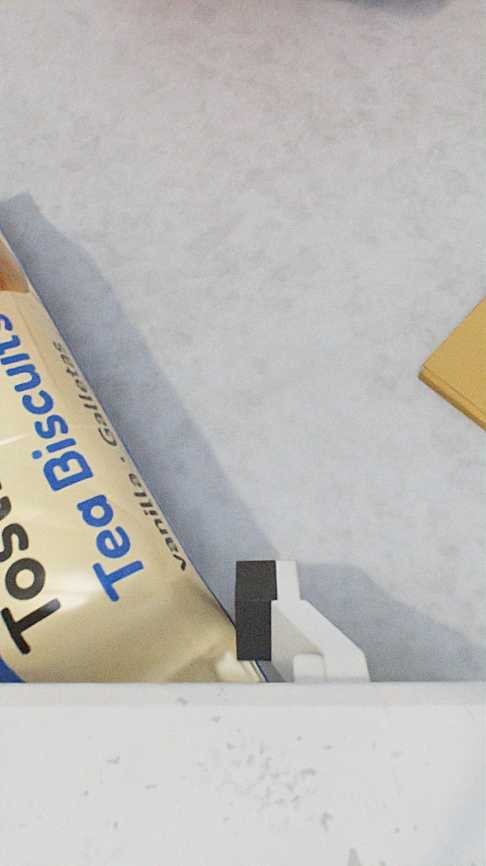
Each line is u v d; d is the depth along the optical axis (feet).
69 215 0.742
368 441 0.636
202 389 0.665
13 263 0.562
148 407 0.663
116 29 0.824
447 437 0.632
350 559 0.603
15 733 0.317
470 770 0.293
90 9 0.838
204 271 0.707
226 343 0.679
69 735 0.315
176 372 0.673
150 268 0.713
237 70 0.790
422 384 0.650
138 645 0.466
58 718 0.324
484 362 0.633
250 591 0.459
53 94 0.798
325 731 0.314
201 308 0.693
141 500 0.479
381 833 0.268
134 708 0.329
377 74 0.774
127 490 0.473
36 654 0.421
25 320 0.515
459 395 0.626
